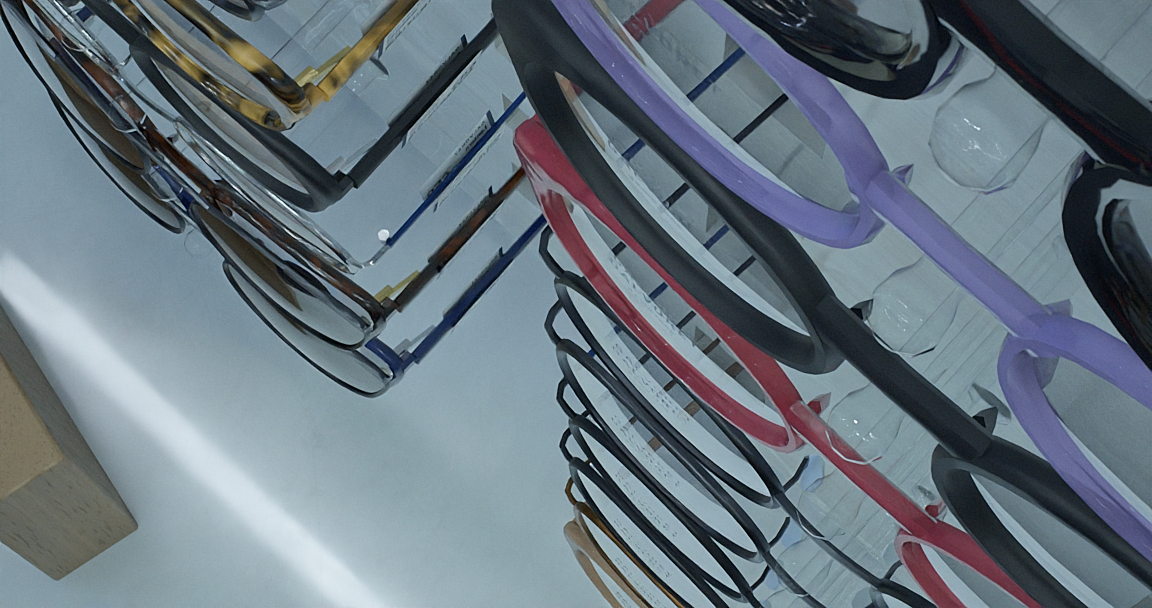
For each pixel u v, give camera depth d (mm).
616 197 384
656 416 501
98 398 914
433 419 911
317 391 914
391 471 908
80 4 941
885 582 463
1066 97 221
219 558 903
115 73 680
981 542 371
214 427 912
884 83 249
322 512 906
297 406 913
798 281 341
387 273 921
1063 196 239
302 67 935
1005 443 339
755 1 263
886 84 249
